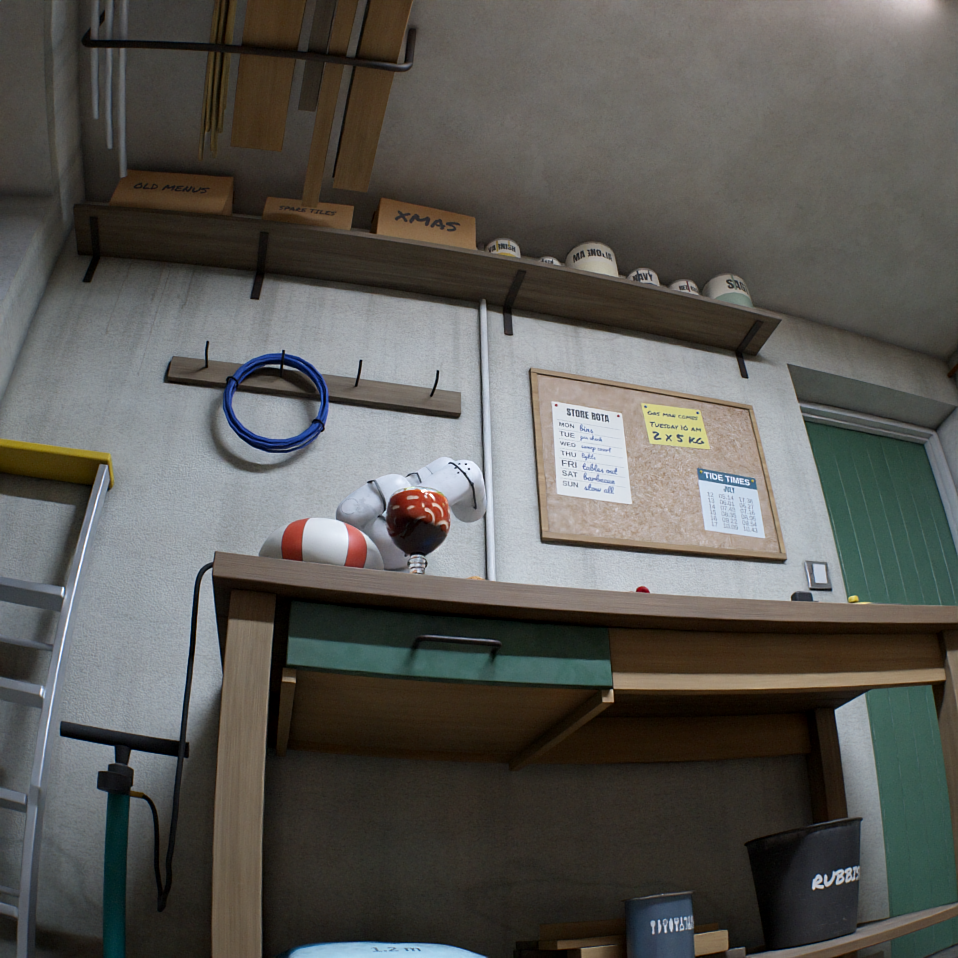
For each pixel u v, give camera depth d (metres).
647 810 1.725
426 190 2.365
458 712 1.335
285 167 2.258
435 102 2.097
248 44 1.685
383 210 2.278
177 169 2.221
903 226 2.435
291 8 1.613
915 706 2.332
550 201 2.413
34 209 1.910
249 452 1.963
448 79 2.034
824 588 2.189
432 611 1.238
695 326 2.527
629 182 2.347
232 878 0.934
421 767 1.662
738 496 2.279
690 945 1.129
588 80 2.040
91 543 1.641
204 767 1.533
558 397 2.298
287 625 1.284
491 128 2.179
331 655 1.156
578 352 2.427
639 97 2.084
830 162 2.237
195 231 2.130
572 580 2.006
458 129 2.179
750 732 1.836
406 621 1.217
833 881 1.283
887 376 2.826
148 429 1.919
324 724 1.402
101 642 1.608
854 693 1.804
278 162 2.240
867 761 1.923
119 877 1.098
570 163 2.289
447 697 1.261
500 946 1.478
